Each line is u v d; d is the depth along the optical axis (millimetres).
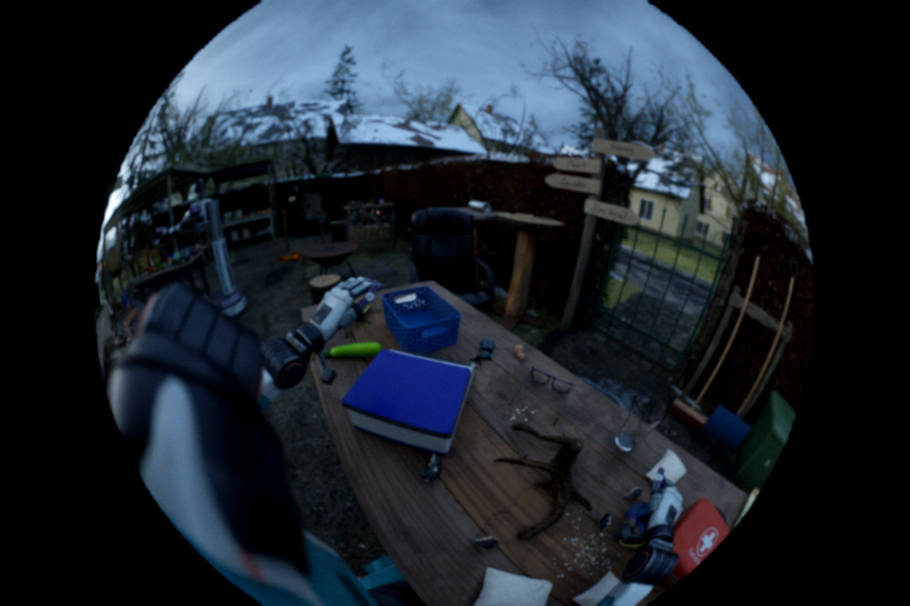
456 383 551
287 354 350
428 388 531
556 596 186
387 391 512
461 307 1118
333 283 2328
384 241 5336
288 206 6090
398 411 467
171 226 2133
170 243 3966
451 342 860
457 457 485
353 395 490
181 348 70
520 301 2411
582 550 269
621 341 2079
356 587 97
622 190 1768
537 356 826
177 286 95
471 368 643
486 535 329
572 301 2229
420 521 347
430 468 422
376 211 5444
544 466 403
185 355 69
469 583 234
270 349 347
